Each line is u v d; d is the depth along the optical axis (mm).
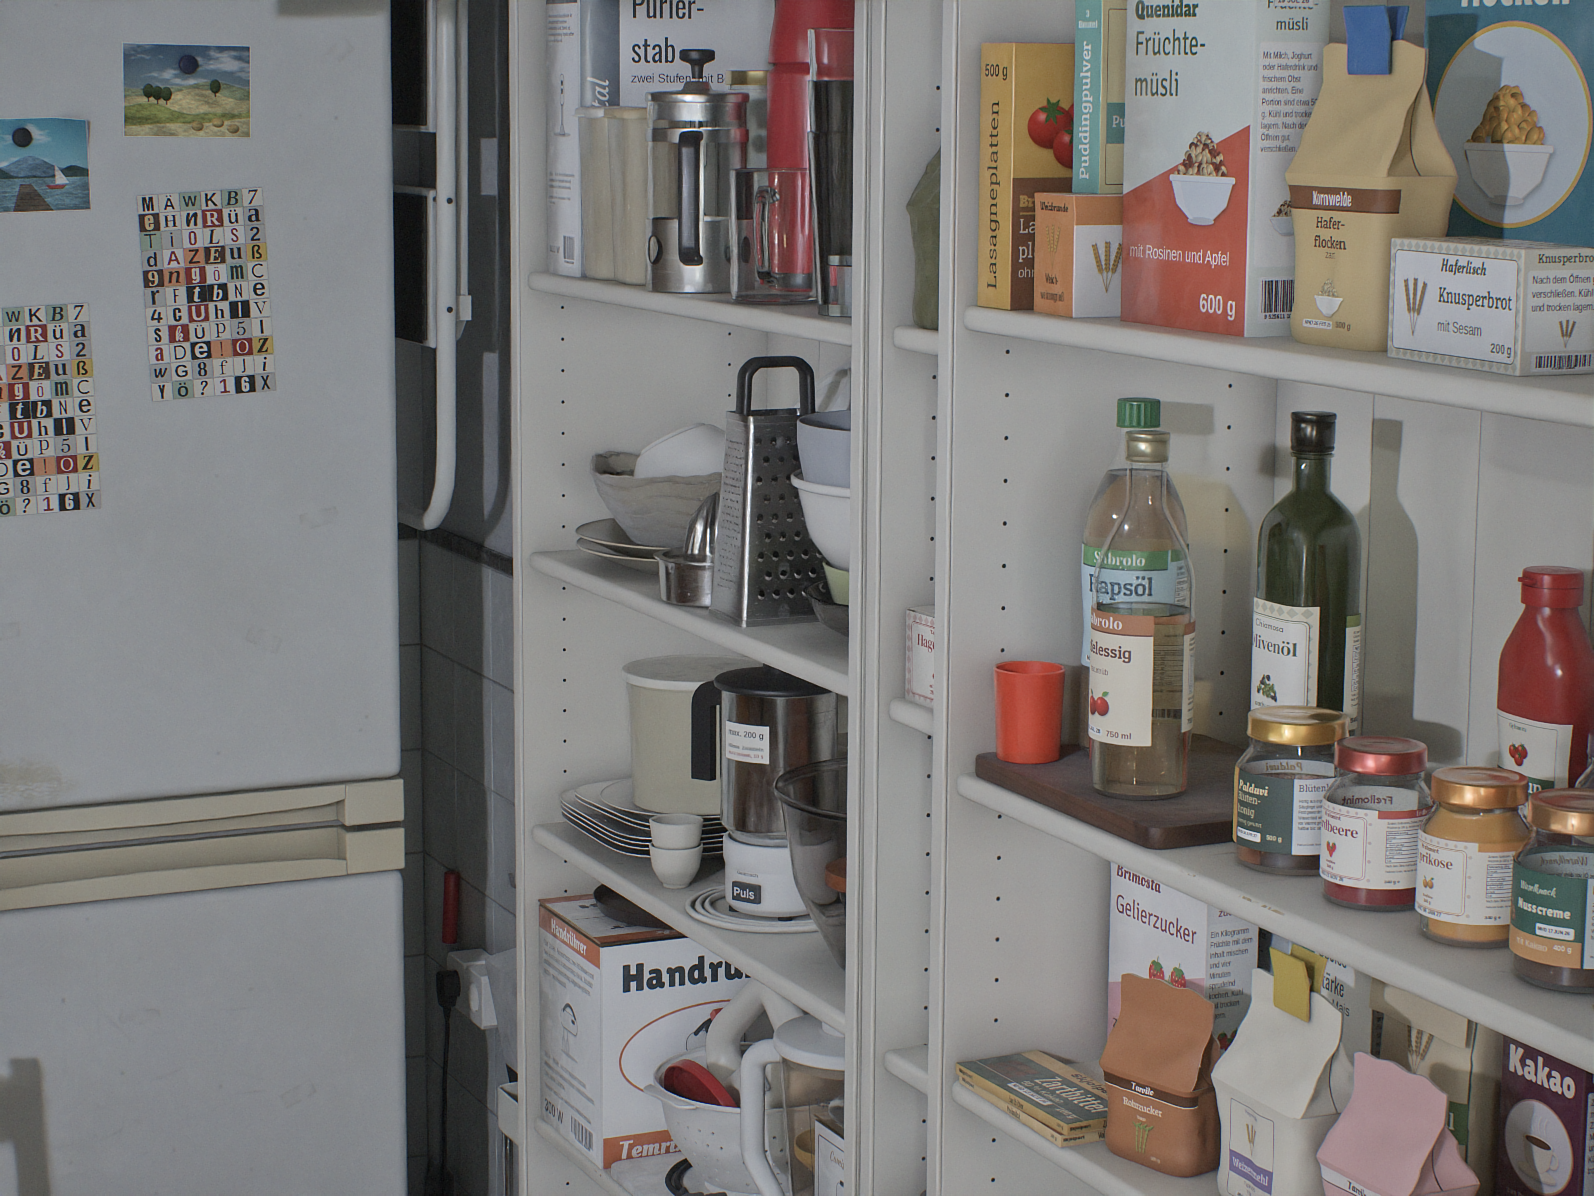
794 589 2789
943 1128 2397
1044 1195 2445
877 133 2413
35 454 3540
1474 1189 1964
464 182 3785
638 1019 3130
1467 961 1857
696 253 2798
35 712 3585
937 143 2430
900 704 2470
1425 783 2279
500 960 4065
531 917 3263
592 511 3223
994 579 2342
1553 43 1954
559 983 3217
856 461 2472
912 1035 2541
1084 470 2361
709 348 3251
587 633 3241
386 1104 3841
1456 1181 1961
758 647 2697
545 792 3248
